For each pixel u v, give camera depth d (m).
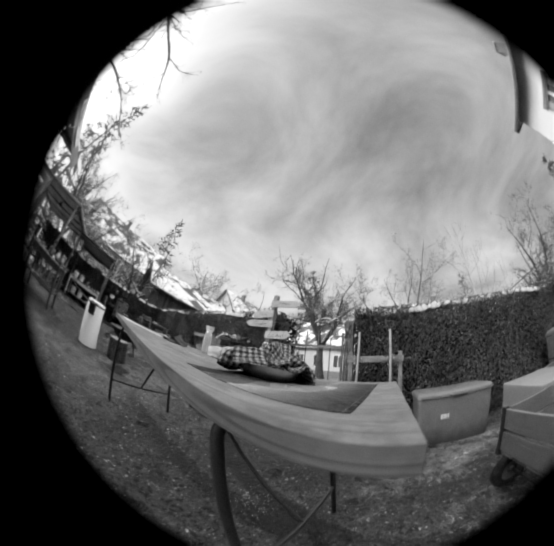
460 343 1.902
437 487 0.296
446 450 0.684
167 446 0.408
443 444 0.805
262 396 0.188
